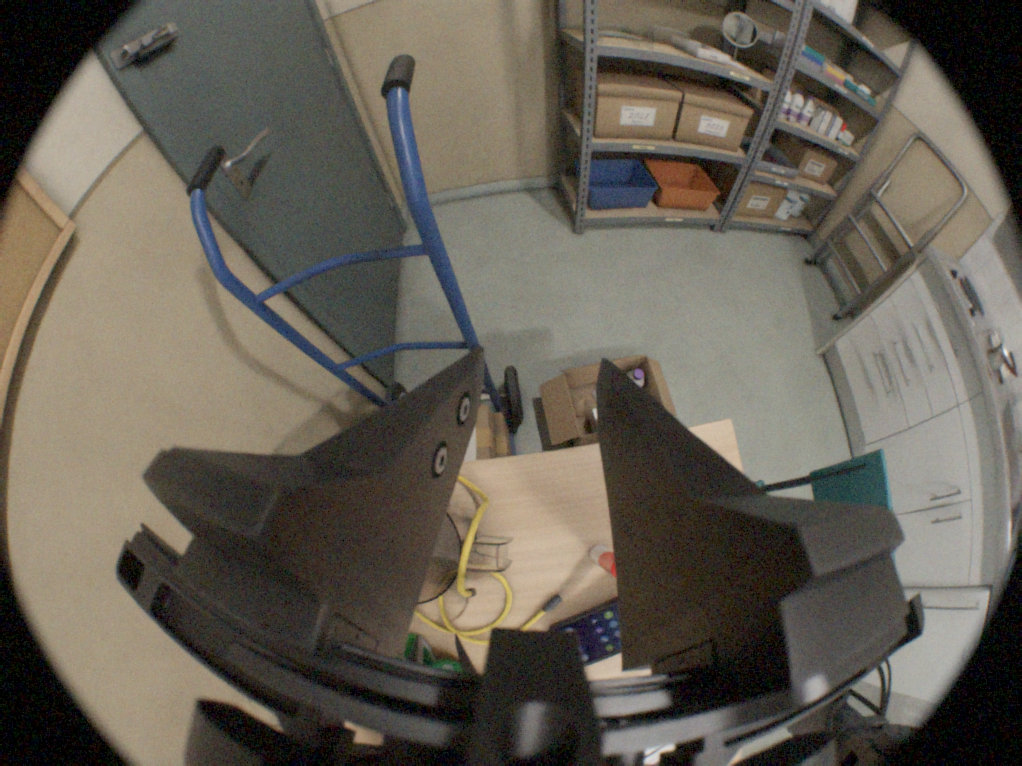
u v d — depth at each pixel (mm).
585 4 488
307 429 693
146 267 253
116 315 206
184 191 298
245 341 505
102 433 178
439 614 368
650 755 224
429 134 1267
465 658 229
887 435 715
